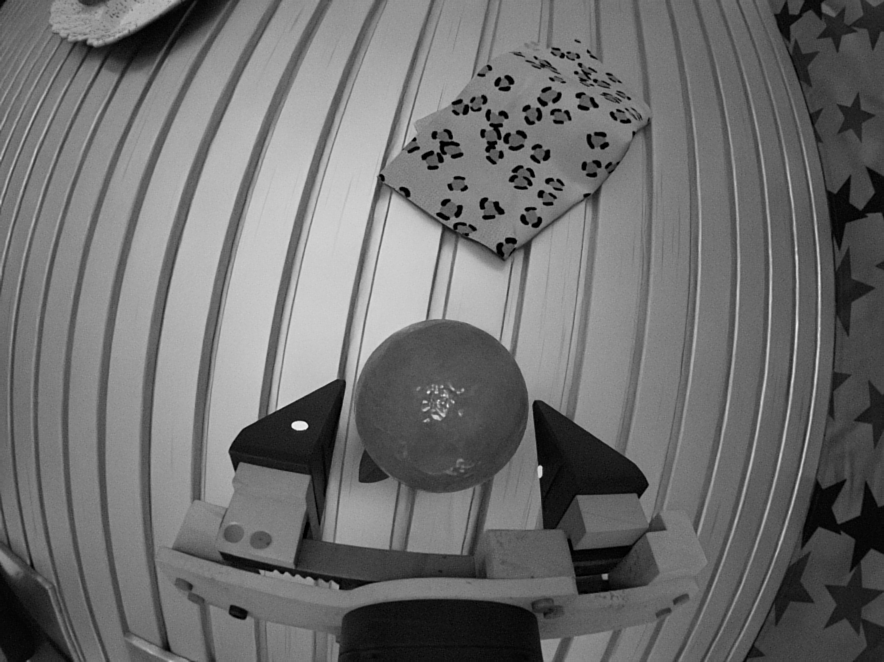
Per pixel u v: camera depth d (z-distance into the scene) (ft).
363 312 0.773
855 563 0.581
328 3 0.802
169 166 0.698
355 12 0.768
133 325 0.672
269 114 0.742
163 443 0.668
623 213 0.811
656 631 0.790
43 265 0.637
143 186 0.702
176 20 0.708
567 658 0.740
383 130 0.759
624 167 0.820
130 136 0.685
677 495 0.793
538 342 0.771
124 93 0.684
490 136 0.777
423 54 0.821
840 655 0.443
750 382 0.835
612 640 0.779
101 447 0.658
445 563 0.324
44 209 0.640
